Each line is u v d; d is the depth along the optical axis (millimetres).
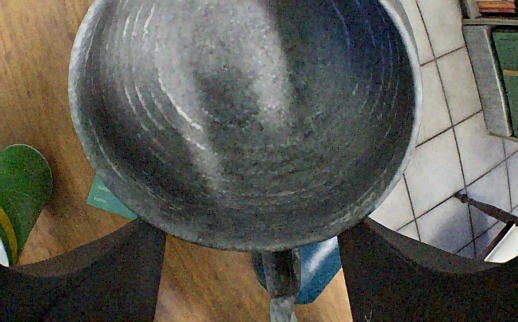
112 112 134
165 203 133
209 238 128
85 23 96
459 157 1678
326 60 153
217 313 438
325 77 156
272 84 162
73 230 379
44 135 354
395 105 129
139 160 140
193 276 422
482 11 1457
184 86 159
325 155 153
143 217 124
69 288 71
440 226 1721
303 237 123
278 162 160
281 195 151
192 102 161
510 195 1832
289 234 127
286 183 154
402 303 88
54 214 371
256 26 152
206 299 431
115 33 127
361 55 142
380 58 134
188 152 157
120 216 390
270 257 135
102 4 95
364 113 144
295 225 130
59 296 66
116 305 94
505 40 1325
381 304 102
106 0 95
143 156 143
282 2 146
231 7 149
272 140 163
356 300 125
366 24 133
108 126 129
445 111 1611
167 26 145
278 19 150
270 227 133
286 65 159
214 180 155
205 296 430
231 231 132
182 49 154
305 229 126
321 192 144
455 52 1574
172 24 146
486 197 1777
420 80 95
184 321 430
